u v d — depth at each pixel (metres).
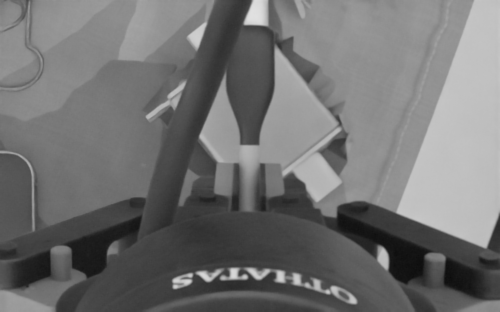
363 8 0.461
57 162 0.475
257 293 0.183
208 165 0.461
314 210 0.286
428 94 0.452
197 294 0.186
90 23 0.480
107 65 0.477
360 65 0.458
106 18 0.480
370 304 0.192
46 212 0.473
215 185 0.330
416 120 0.451
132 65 0.475
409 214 0.447
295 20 0.465
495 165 0.444
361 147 0.454
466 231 0.442
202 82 0.238
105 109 0.474
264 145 0.431
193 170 0.459
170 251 0.211
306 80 0.458
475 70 0.450
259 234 0.210
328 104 0.453
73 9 0.483
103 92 0.476
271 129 0.431
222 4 0.220
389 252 0.283
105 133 0.473
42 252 0.279
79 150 0.474
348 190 0.452
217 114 0.436
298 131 0.430
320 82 0.456
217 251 0.203
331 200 0.453
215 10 0.224
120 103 0.474
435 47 0.454
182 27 0.473
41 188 0.474
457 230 0.443
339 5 0.463
